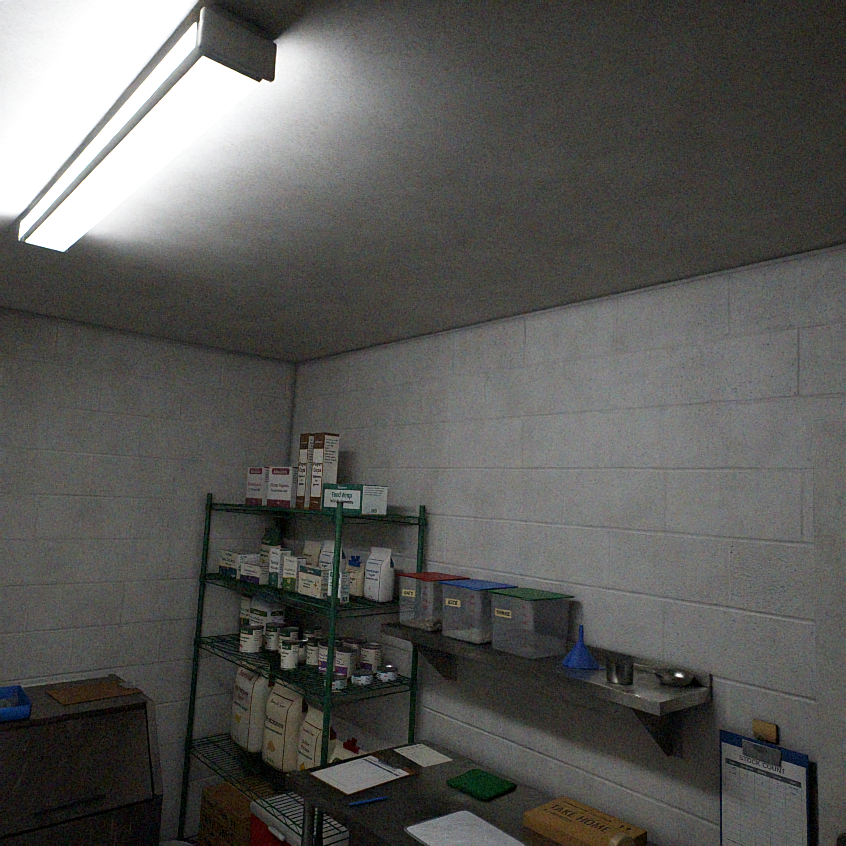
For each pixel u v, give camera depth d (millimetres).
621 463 2337
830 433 1695
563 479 2510
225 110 1243
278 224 1949
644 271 2183
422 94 1288
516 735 2550
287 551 3217
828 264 1918
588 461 2437
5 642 3035
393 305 2713
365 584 2986
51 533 3168
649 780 2149
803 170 1505
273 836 2882
